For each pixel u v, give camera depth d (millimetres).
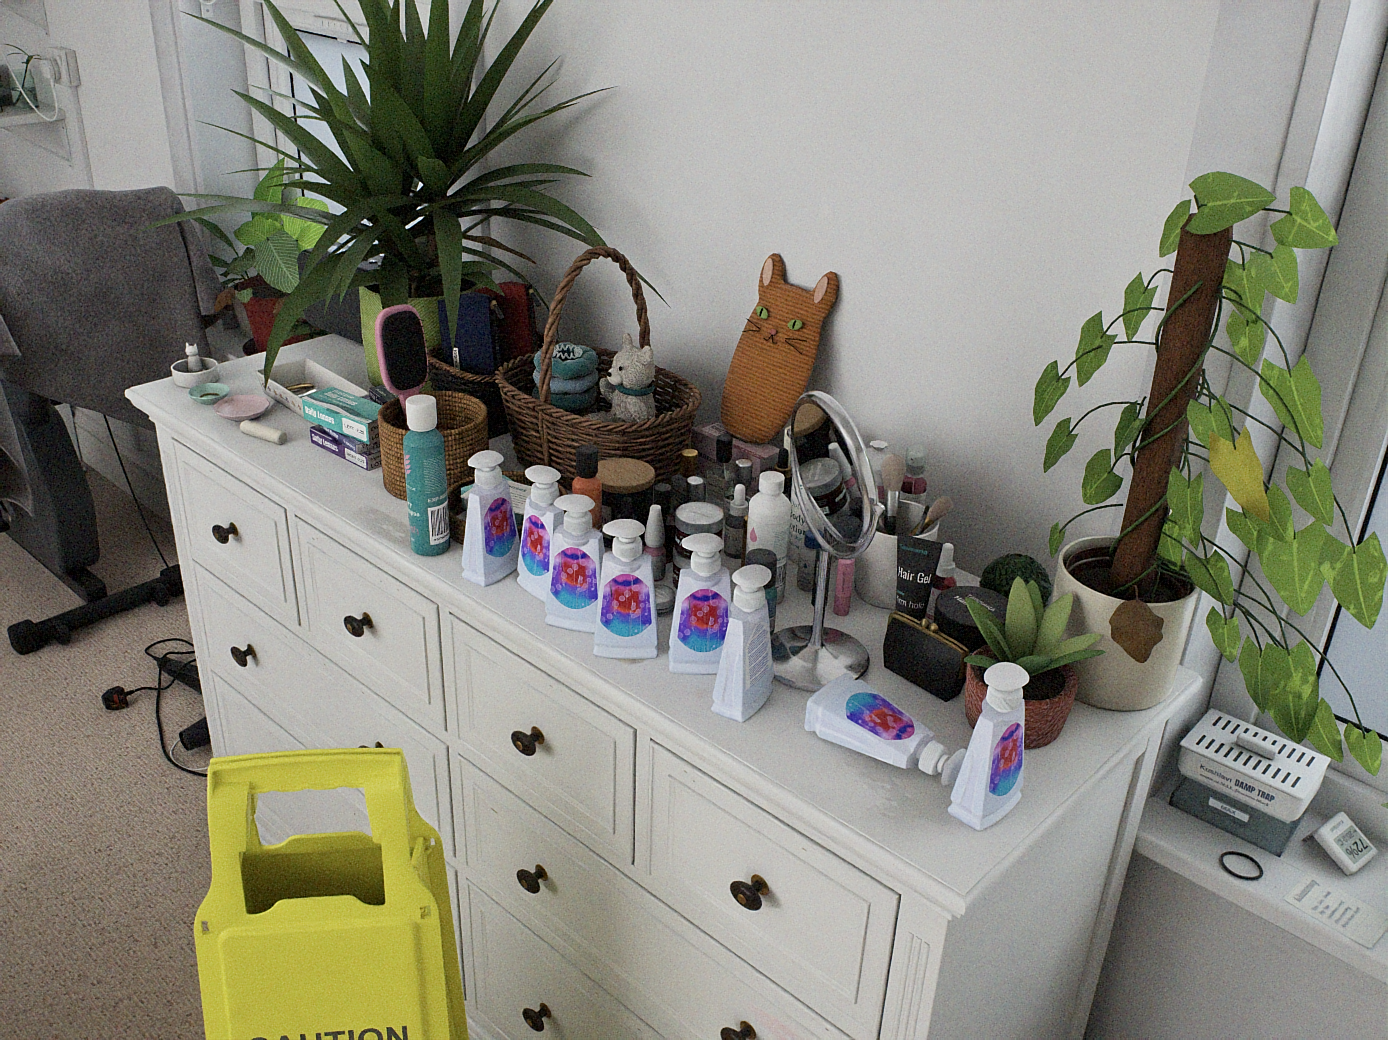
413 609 1727
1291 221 1163
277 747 2211
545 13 1993
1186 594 1405
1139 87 1405
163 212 2714
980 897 1178
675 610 1435
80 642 3122
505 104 2125
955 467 1741
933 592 1547
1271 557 1305
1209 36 1337
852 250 1741
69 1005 2177
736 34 1755
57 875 2441
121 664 3049
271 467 1857
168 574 3295
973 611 1380
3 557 3456
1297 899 1533
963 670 1403
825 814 1253
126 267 2714
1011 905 1370
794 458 1447
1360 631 1609
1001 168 1550
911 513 1612
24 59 3368
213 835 1286
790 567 1664
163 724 2857
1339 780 1645
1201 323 1264
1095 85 1438
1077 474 1616
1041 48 1467
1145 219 1449
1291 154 1309
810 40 1677
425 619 1714
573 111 2021
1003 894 1337
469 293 1974
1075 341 1558
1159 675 1397
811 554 1591
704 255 1930
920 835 1228
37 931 2317
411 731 1847
